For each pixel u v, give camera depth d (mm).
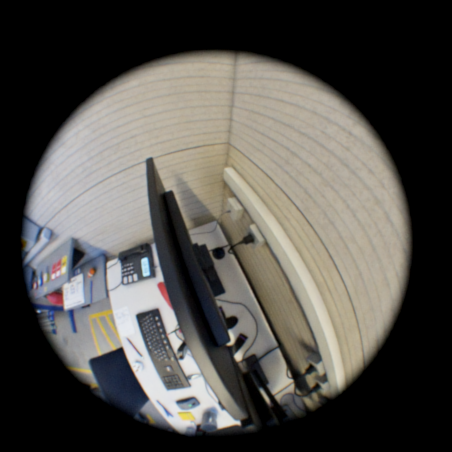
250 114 223
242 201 422
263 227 360
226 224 832
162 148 320
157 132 264
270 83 112
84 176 239
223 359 139
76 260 433
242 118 257
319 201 190
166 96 174
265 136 231
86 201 313
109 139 203
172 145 326
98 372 209
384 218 76
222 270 584
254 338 449
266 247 456
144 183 406
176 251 179
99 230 464
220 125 316
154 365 359
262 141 249
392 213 60
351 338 142
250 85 150
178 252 194
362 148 67
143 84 115
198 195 598
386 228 75
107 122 157
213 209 758
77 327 833
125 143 243
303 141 156
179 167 416
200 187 555
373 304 102
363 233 119
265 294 614
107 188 333
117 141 224
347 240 155
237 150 367
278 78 90
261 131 232
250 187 397
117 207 428
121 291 511
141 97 147
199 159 419
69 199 253
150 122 226
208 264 261
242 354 417
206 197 636
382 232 84
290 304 404
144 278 513
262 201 373
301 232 267
